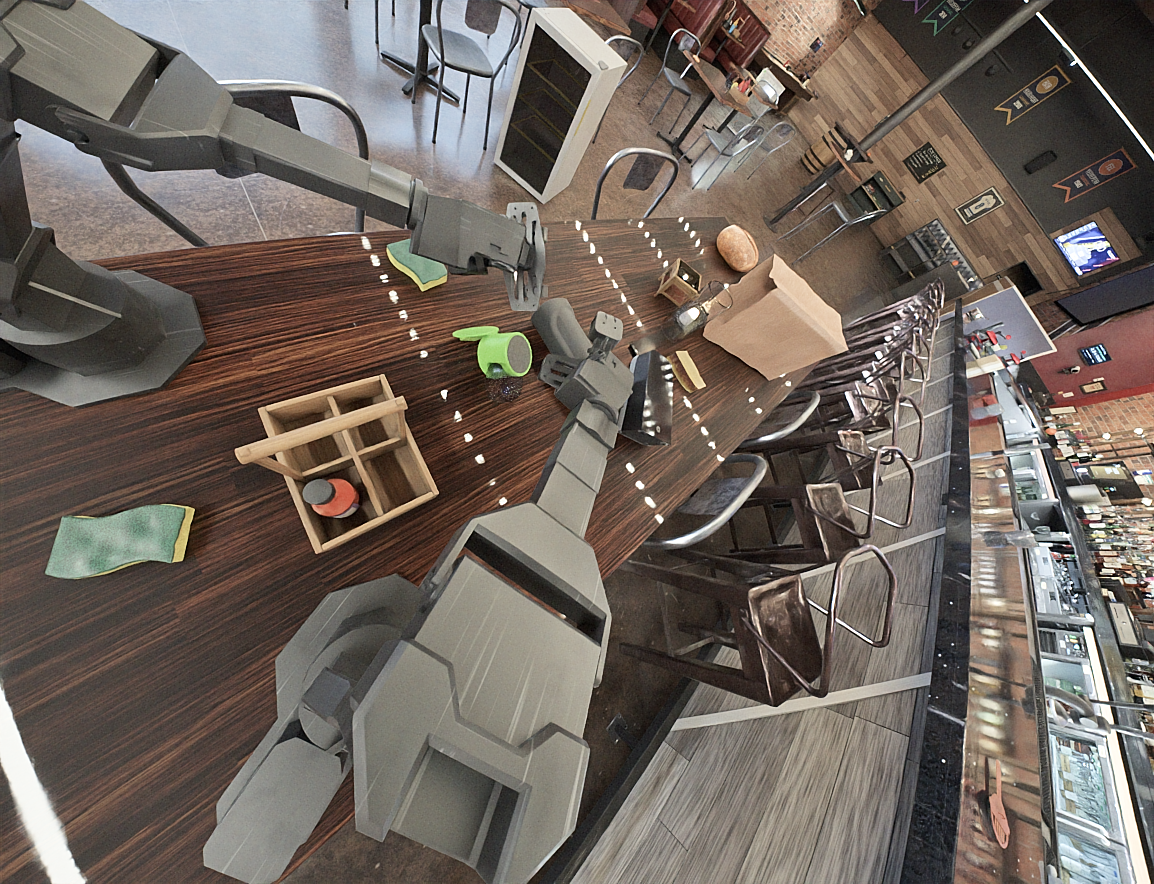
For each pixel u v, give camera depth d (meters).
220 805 0.297
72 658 0.289
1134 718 1.738
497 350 0.549
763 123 7.136
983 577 1.089
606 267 0.914
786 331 0.909
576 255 0.871
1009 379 4.225
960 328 3.363
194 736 0.311
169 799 0.287
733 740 1.180
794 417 1.076
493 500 0.546
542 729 0.120
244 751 0.324
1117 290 5.514
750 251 1.235
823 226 6.176
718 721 1.270
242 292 0.474
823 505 1.331
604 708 1.331
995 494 1.565
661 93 4.463
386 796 0.086
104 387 0.361
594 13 2.171
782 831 0.873
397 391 0.534
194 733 0.312
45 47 0.144
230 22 1.620
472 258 0.421
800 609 1.051
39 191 1.017
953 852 0.559
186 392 0.405
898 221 8.687
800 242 4.991
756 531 2.149
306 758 0.311
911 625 1.206
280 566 0.393
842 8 6.927
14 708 0.260
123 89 0.170
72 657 0.289
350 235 0.588
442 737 0.100
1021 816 0.710
